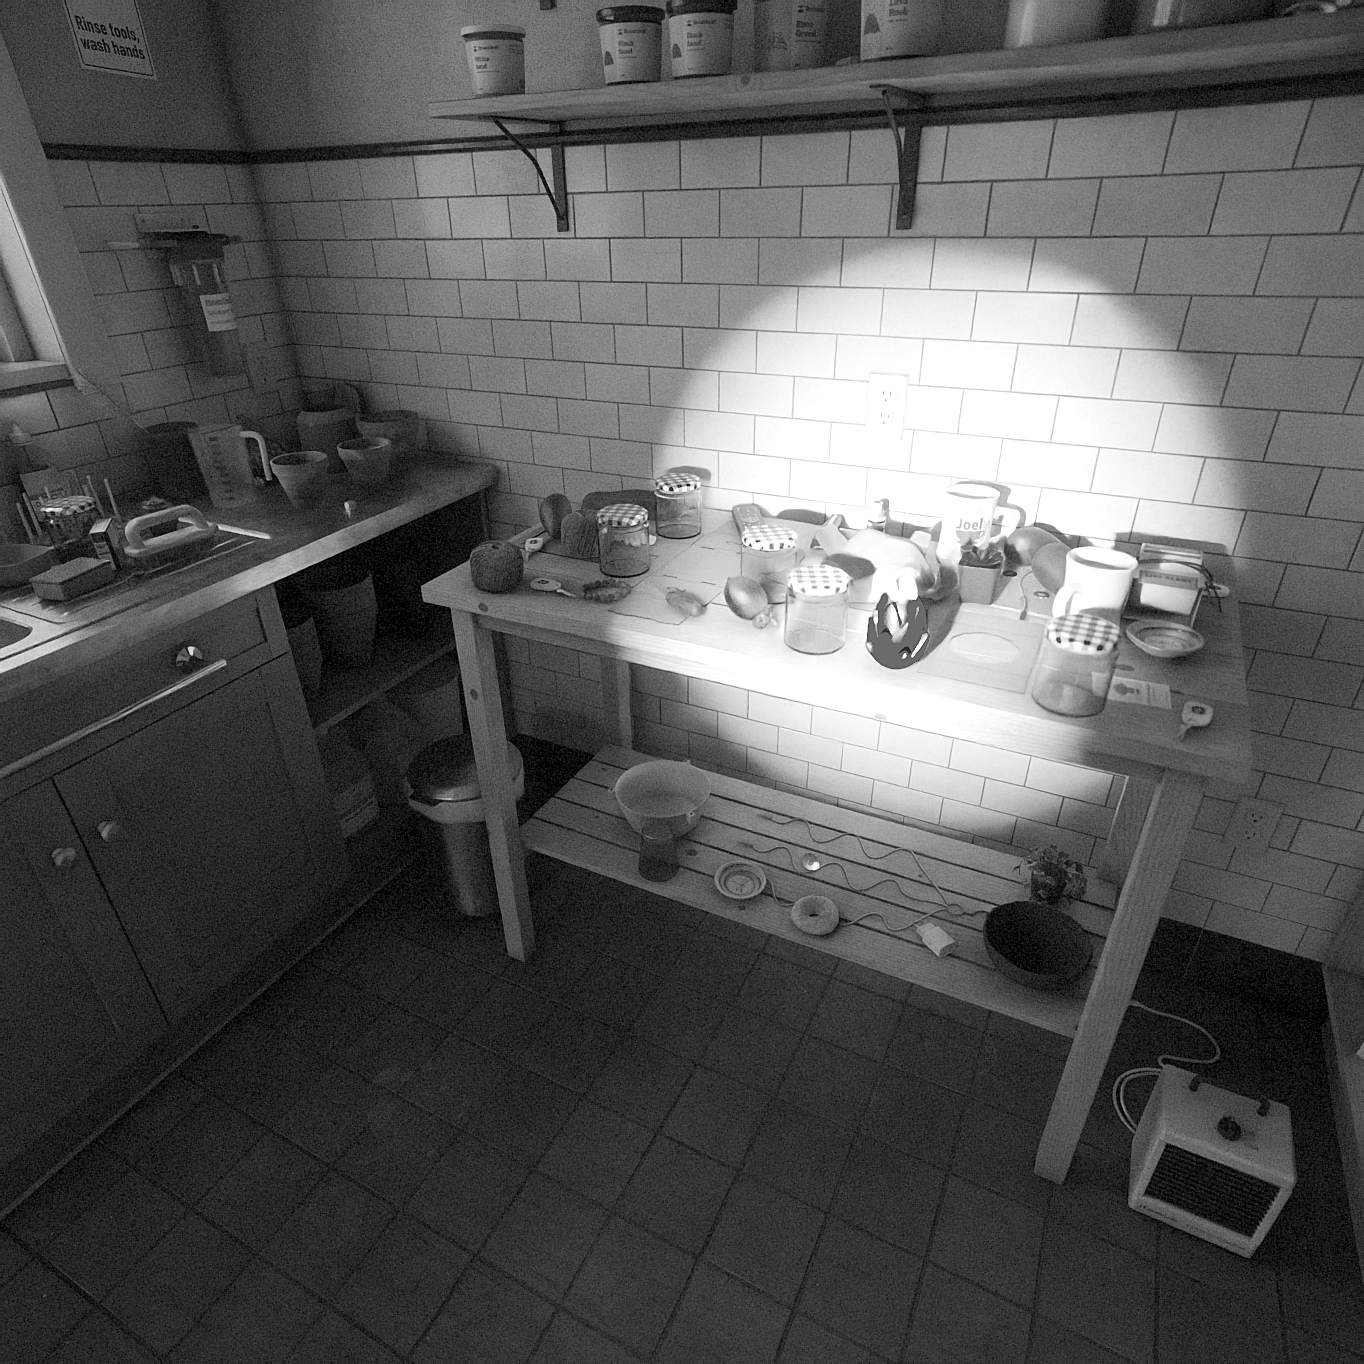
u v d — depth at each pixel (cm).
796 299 152.6
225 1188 146.3
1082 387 138.1
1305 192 115.8
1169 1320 126.3
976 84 118.5
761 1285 131.3
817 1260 134.2
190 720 146.7
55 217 162.2
